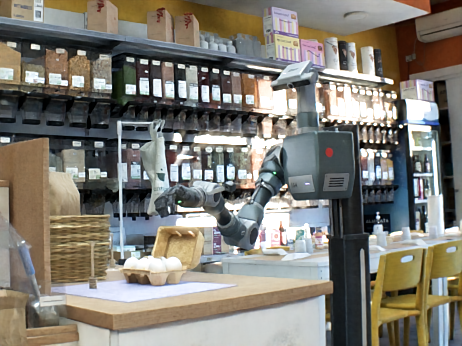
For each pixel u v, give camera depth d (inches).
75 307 49.02
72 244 65.88
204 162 188.41
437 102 294.60
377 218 227.12
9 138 149.10
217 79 188.65
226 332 51.71
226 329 51.76
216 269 200.85
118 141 162.31
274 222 218.75
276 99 199.83
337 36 259.04
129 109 167.83
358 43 267.10
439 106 274.31
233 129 213.74
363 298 84.84
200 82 182.55
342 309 85.72
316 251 150.22
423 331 126.45
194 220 198.57
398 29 284.93
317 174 82.82
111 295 54.47
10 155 61.04
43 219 54.94
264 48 228.31
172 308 47.99
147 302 50.37
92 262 59.57
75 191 70.36
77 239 66.34
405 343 149.37
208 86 183.78
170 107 171.99
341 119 219.62
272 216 218.58
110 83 164.68
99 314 46.28
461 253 138.28
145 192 166.74
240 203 210.78
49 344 47.04
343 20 239.60
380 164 233.24
